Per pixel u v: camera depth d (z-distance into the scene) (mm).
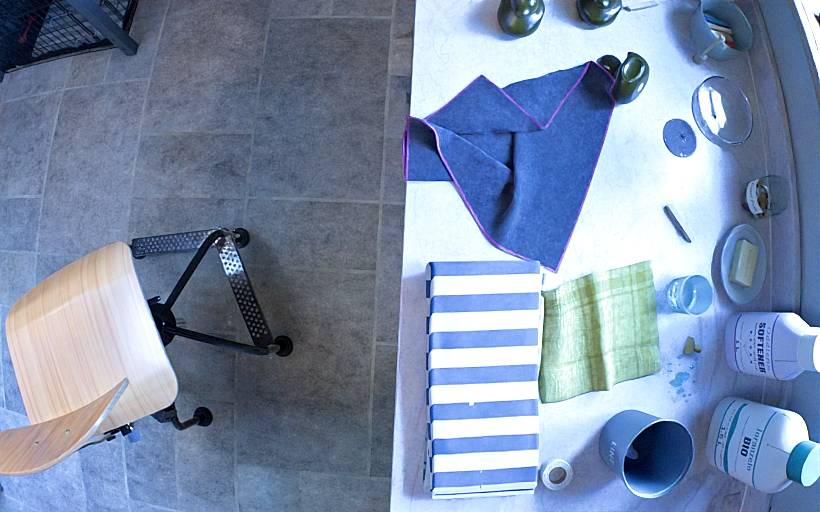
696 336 781
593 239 792
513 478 724
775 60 747
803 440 527
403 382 777
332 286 1706
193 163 1737
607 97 805
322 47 1766
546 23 819
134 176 1734
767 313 677
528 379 732
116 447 1663
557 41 816
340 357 1690
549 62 813
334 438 1670
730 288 778
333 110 1749
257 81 1758
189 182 1732
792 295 715
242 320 1698
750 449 622
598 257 790
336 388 1682
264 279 1708
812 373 651
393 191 1728
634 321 780
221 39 1771
